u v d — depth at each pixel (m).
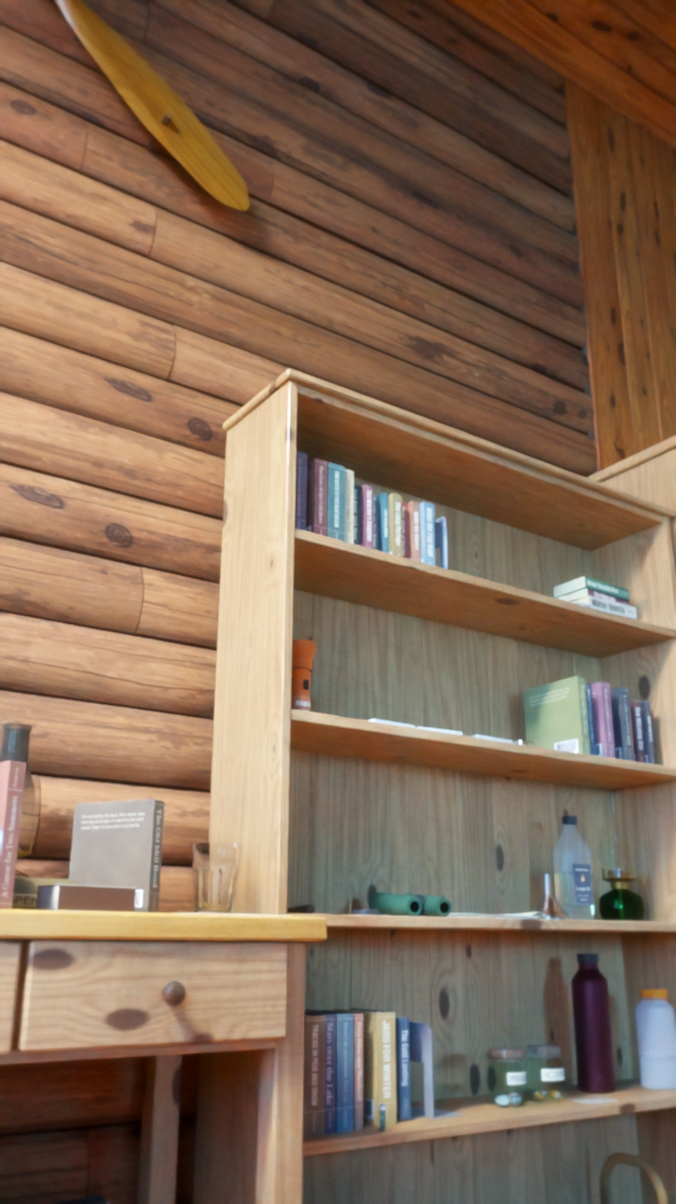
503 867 2.364
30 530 1.971
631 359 3.314
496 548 2.637
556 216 3.315
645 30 3.522
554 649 2.664
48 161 2.228
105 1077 1.762
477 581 2.199
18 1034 1.263
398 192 2.849
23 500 1.959
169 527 2.132
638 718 2.505
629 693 2.654
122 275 2.238
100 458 2.082
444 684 2.407
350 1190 1.930
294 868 2.042
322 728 1.903
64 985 1.290
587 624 2.461
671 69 3.648
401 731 1.968
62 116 2.263
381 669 2.308
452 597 2.274
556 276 3.191
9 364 2.023
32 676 1.890
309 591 2.240
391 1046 1.832
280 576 1.913
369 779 2.208
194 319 2.338
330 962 2.033
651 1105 2.091
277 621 1.890
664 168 3.785
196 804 2.017
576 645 2.635
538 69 3.485
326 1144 1.651
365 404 2.125
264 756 1.838
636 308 3.414
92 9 2.407
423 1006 2.134
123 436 2.134
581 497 2.515
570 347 3.167
